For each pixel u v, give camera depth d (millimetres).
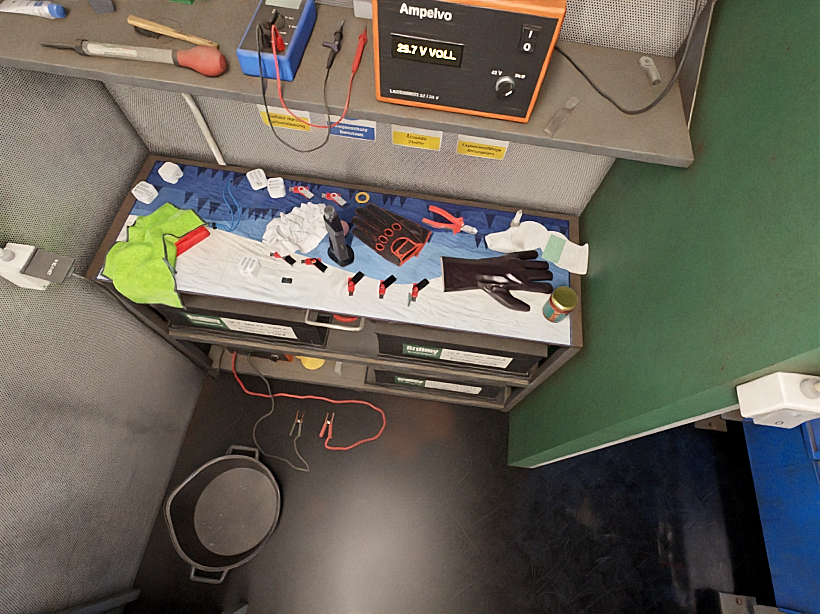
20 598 1033
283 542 1575
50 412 1044
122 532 1391
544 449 1318
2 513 954
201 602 1482
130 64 723
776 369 533
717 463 1812
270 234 1140
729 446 1846
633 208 949
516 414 1715
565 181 1175
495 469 1736
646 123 756
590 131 737
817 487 1430
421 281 1125
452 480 1707
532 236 1221
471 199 1288
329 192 1236
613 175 1085
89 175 1061
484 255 1186
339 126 1097
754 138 607
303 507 1628
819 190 492
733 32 687
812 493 1444
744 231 601
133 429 1373
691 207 734
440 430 1784
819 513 1411
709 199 689
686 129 757
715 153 690
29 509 1023
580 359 1132
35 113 901
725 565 1652
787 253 524
